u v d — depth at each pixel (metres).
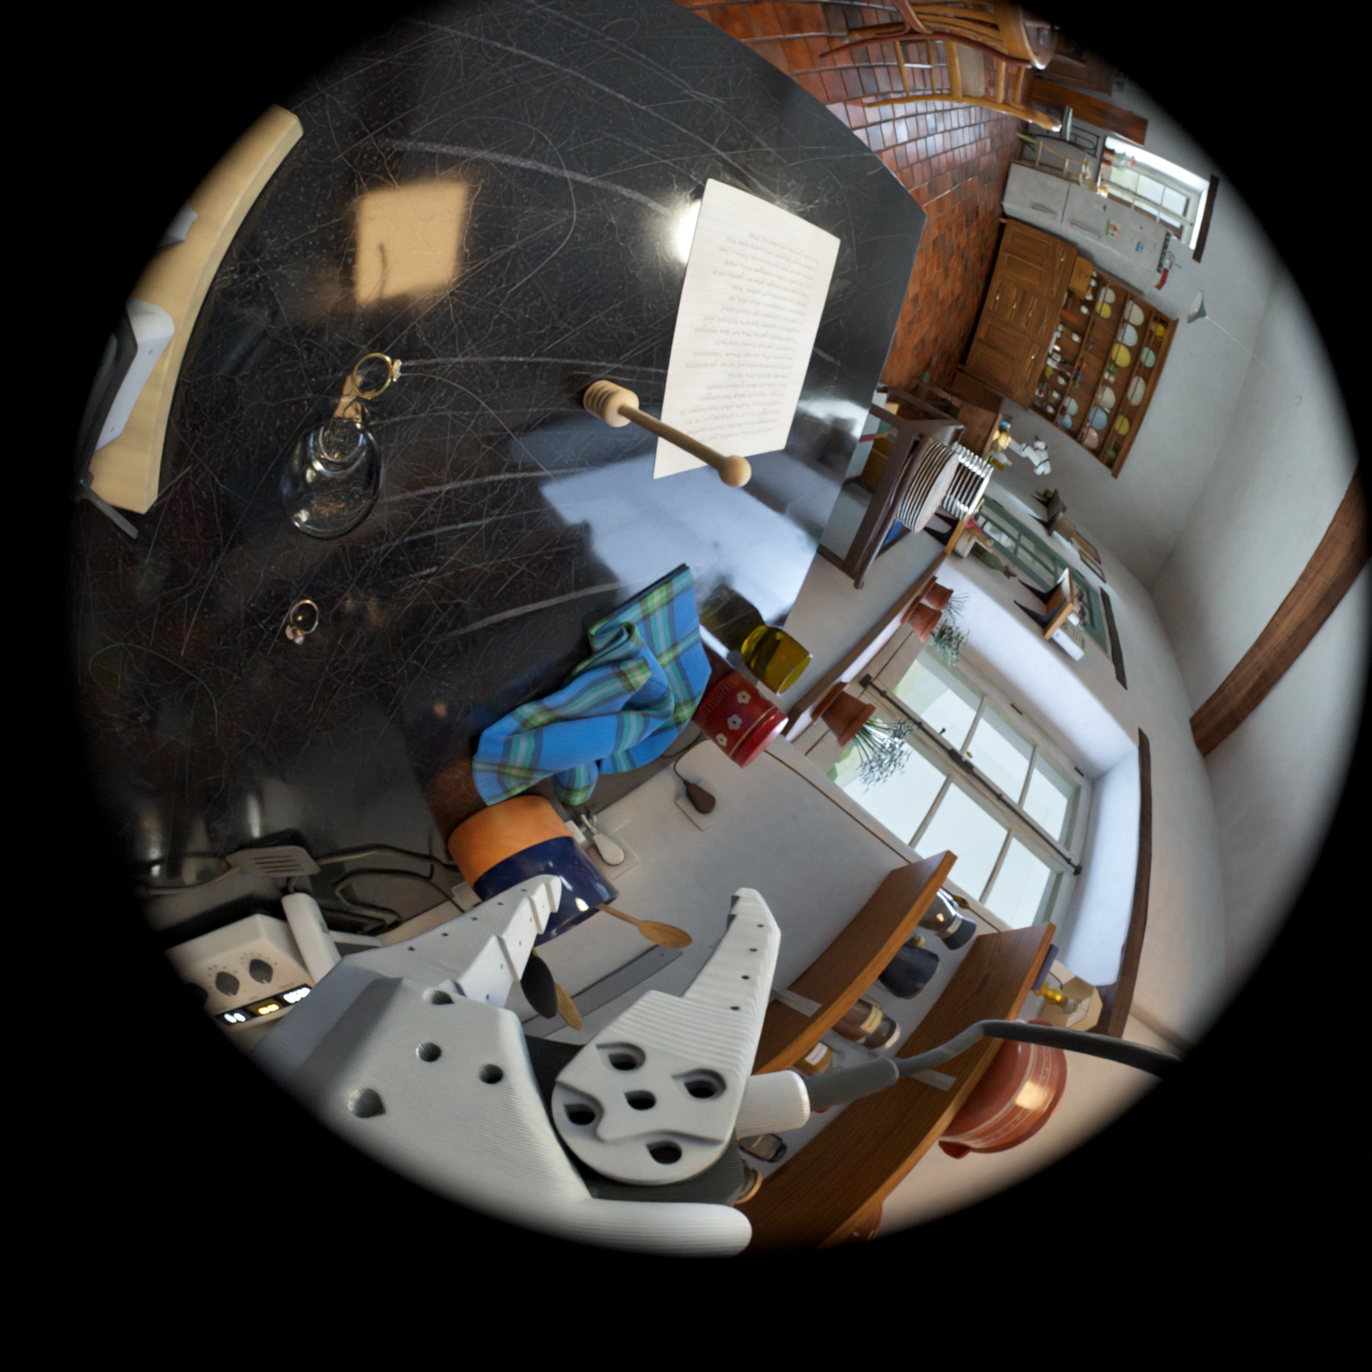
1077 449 2.802
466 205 0.074
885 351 0.372
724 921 0.525
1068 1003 0.219
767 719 0.584
